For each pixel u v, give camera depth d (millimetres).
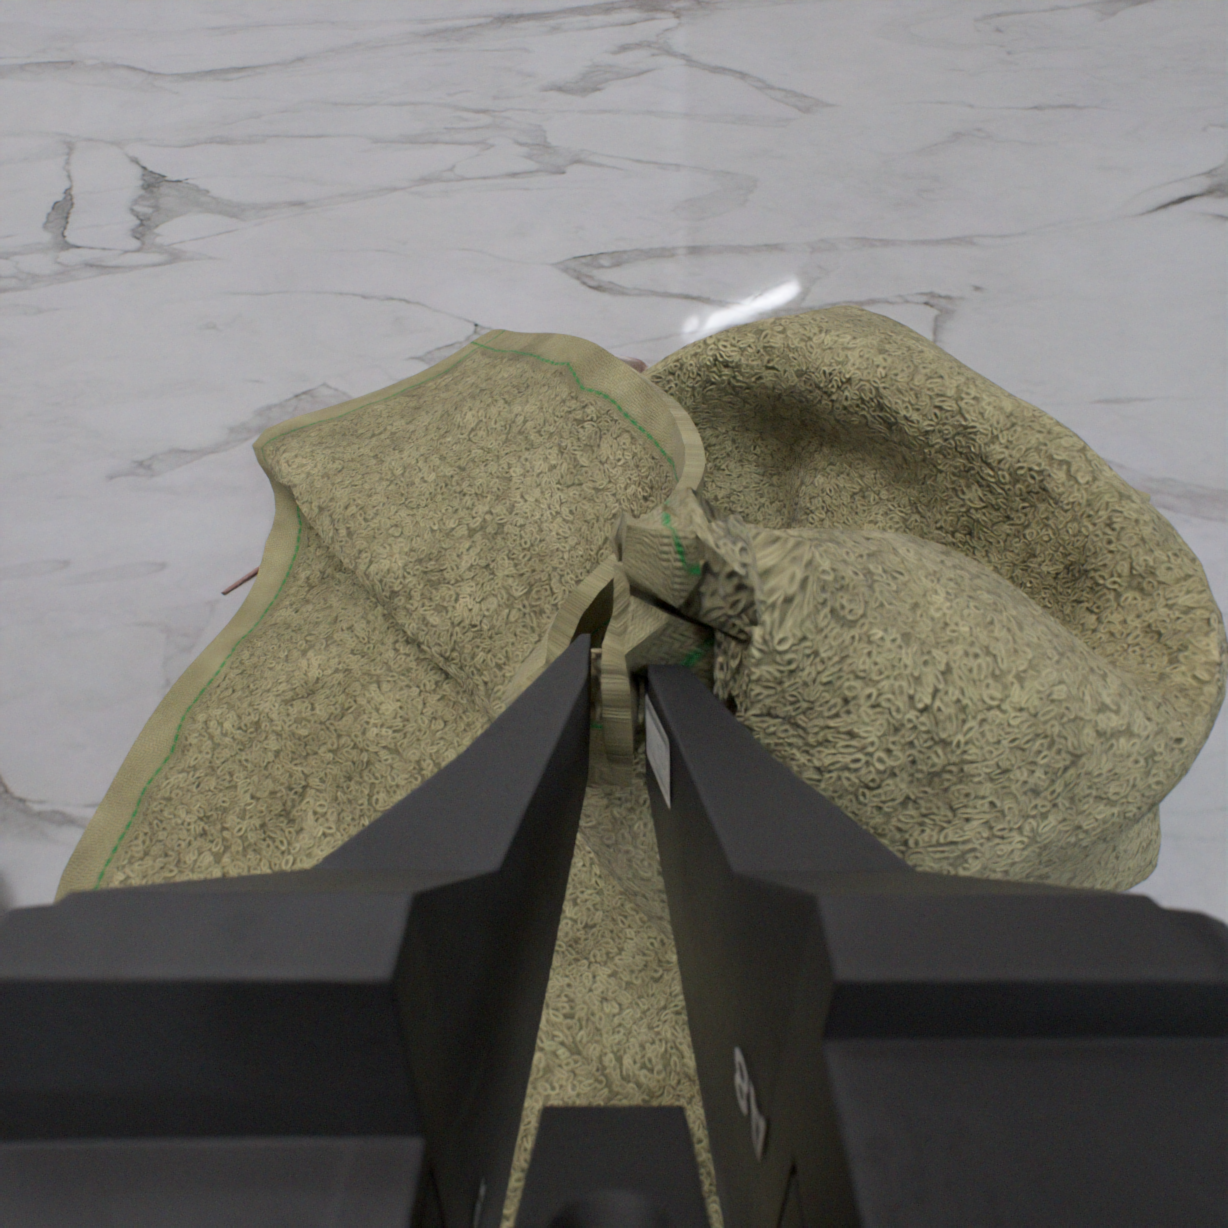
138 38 353
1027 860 121
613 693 111
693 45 328
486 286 280
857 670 109
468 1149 70
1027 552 165
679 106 313
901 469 181
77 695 226
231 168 314
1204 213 275
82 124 330
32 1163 53
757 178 294
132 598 238
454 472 205
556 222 291
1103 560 149
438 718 193
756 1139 70
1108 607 148
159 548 244
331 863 72
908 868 72
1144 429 241
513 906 79
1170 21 317
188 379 271
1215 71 303
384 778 186
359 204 301
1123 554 146
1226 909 187
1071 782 116
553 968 171
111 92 338
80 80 343
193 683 203
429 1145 56
